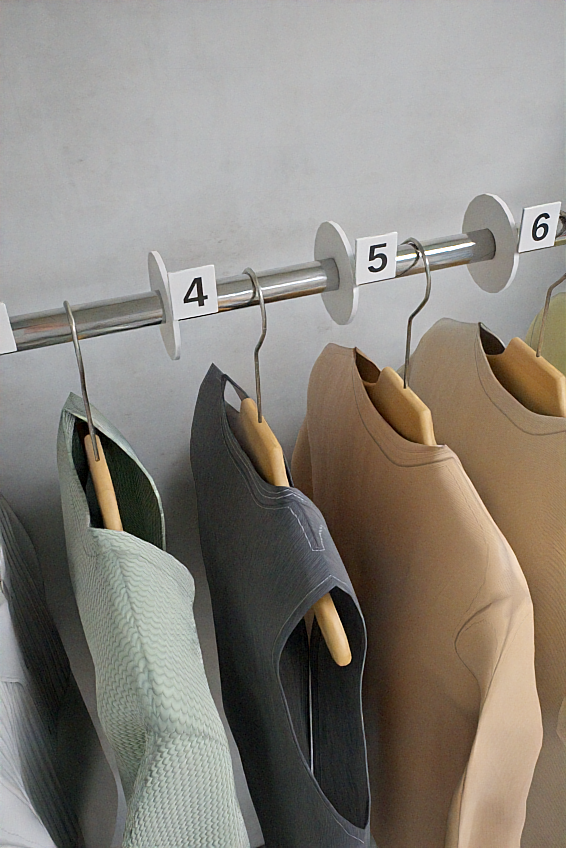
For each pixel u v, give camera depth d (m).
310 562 0.599
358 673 0.694
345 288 0.609
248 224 0.940
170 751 0.542
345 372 0.806
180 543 1.177
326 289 0.620
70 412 0.701
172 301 0.545
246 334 1.021
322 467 0.869
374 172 0.959
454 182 1.004
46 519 1.072
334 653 0.595
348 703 0.770
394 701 0.785
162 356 0.997
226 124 0.869
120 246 0.902
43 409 0.981
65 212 0.861
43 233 0.865
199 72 0.831
